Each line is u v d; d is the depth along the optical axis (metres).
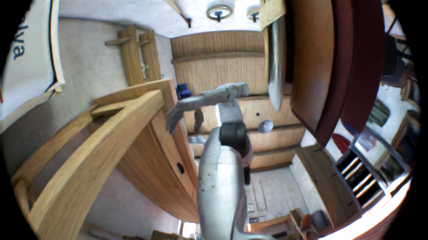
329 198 0.955
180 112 0.322
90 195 0.096
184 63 2.079
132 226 0.565
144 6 0.509
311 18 0.158
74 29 0.234
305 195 2.275
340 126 1.422
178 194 0.661
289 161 3.482
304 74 0.273
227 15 0.909
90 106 0.484
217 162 0.232
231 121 0.518
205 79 2.232
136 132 0.276
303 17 0.186
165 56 1.695
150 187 0.654
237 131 0.300
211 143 0.279
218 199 0.160
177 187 0.598
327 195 1.021
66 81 0.286
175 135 0.562
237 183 0.180
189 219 1.204
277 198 2.666
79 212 0.060
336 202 0.817
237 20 1.169
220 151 0.248
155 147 0.424
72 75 0.322
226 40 1.829
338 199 0.837
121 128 0.219
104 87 0.603
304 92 0.288
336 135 1.473
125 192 0.665
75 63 0.325
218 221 0.126
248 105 2.468
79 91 0.389
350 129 1.092
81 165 0.100
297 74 0.316
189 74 2.189
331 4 0.075
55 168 0.181
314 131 0.243
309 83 0.255
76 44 0.292
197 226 2.282
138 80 0.859
